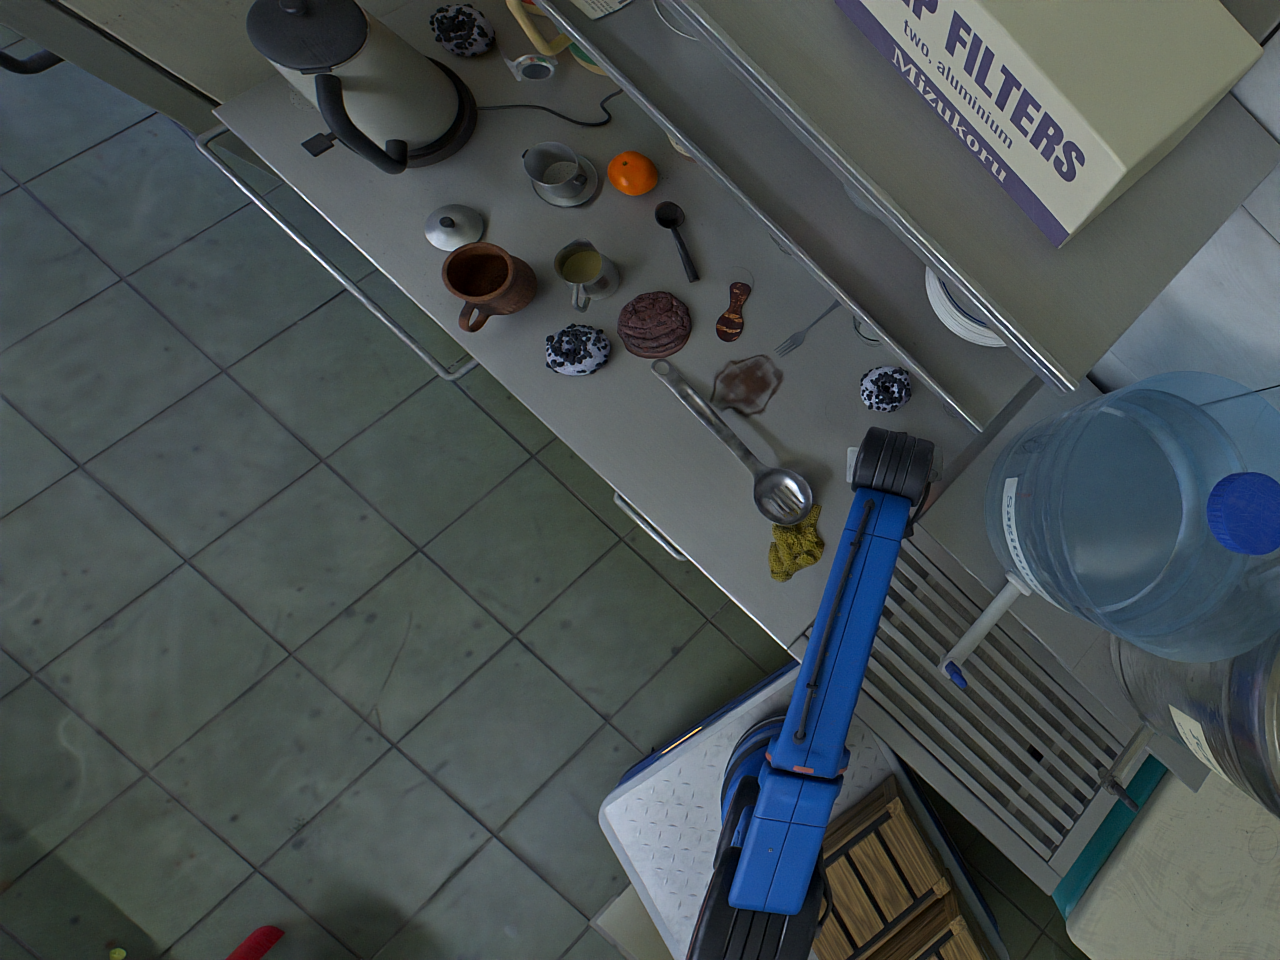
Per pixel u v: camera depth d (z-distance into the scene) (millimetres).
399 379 1727
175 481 1576
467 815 1596
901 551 1199
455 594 1671
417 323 1760
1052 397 1005
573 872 1627
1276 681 668
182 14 950
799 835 715
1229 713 714
